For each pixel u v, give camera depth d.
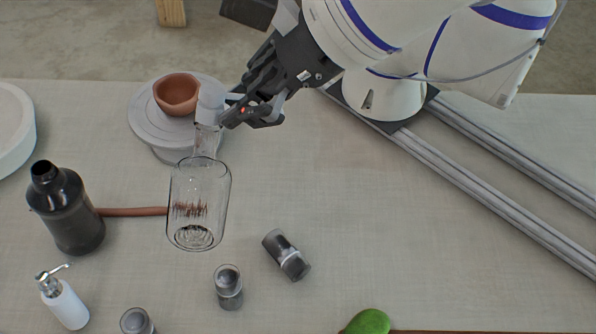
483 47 0.946
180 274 0.984
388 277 0.996
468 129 1.201
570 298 0.983
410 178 1.140
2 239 1.015
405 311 0.956
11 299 0.943
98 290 0.959
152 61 2.501
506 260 1.027
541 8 0.895
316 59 0.498
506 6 0.895
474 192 1.108
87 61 2.485
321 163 1.156
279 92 0.529
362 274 0.998
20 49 2.519
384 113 1.172
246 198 1.093
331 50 0.476
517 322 0.951
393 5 0.430
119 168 1.128
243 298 0.960
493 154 1.189
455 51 0.978
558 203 1.114
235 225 1.053
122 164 1.135
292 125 1.220
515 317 0.957
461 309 0.962
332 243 1.036
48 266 0.985
